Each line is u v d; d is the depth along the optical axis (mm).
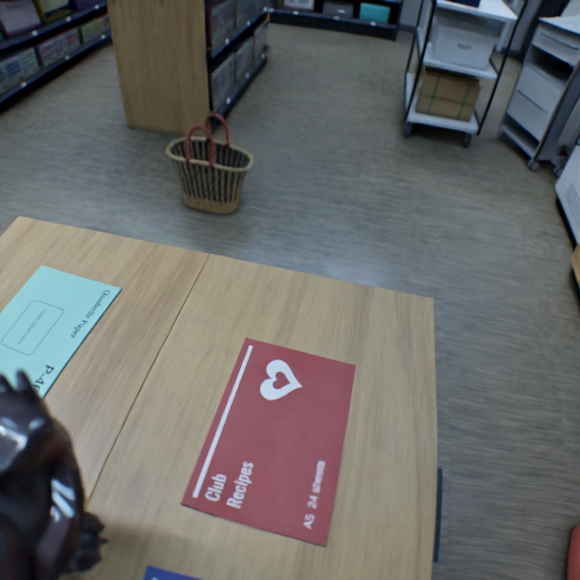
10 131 2605
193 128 1806
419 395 499
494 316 1771
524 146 2639
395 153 2643
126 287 583
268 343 532
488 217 2249
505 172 2594
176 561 363
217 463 428
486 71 2408
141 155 2437
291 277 618
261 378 497
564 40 2145
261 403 476
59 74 3290
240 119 2816
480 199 2361
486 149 2780
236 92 2808
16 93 3036
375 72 3586
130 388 480
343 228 2104
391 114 3025
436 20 2330
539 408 1479
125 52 2266
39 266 599
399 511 408
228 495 407
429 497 419
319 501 409
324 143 2670
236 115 2852
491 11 2144
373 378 511
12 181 2211
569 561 1106
